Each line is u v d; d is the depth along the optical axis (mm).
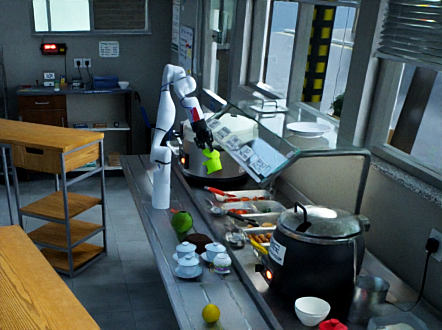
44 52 5977
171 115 2909
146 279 4203
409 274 2059
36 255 2238
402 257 2094
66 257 4390
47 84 6013
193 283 2330
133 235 4932
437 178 1942
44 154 3789
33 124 4294
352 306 1932
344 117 2448
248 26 3670
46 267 2144
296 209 2041
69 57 6074
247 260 2394
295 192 2973
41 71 6108
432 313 1895
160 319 3705
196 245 2566
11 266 2152
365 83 2265
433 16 1851
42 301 1917
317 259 1938
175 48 5898
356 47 2305
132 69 6228
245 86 3821
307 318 1894
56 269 4261
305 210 1953
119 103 6381
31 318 1821
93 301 3916
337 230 1920
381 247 2233
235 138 2560
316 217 1983
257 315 2103
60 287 2004
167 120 2905
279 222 2045
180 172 3500
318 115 2853
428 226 1927
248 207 2978
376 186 2235
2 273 2101
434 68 1845
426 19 1870
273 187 3211
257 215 2853
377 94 2270
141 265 4410
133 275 4261
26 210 4128
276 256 2045
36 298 1935
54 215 4038
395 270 2147
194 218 2965
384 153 2254
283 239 2006
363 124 2355
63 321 1804
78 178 3949
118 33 6028
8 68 6047
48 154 3771
